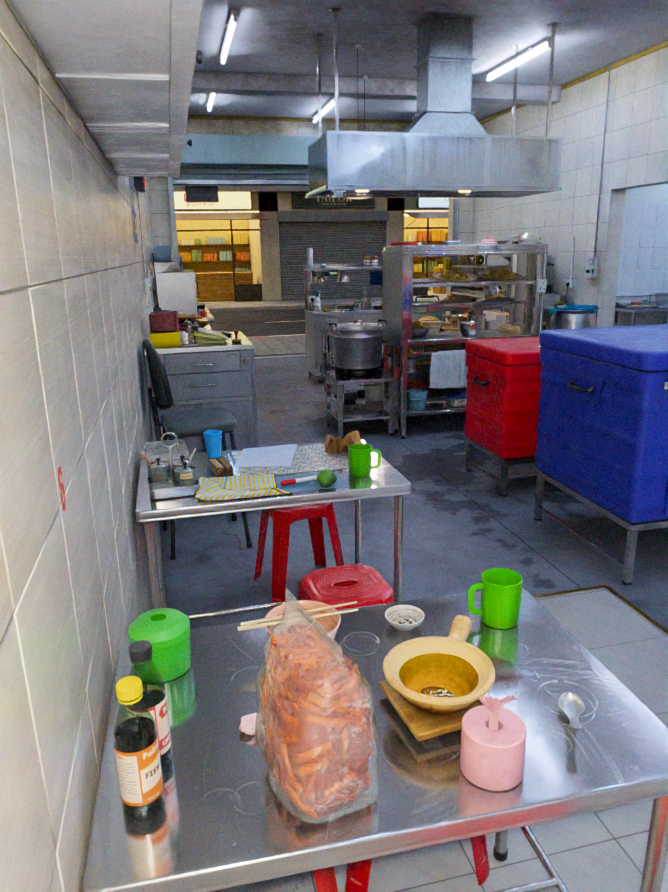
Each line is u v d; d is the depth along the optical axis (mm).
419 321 6153
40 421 867
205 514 2108
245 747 1063
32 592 745
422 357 5956
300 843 887
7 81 832
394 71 7053
